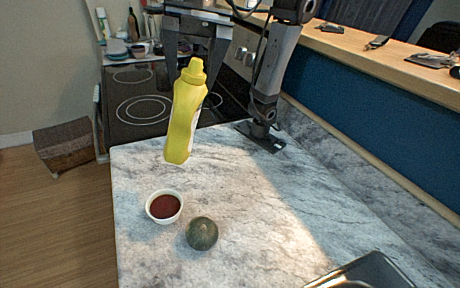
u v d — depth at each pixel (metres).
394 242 0.451
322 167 0.614
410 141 0.417
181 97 0.313
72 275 1.202
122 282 0.385
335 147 0.561
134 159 0.624
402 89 0.409
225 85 0.960
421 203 0.409
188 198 0.525
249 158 0.636
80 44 1.666
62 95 1.873
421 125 0.395
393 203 0.457
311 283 0.387
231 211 0.500
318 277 0.398
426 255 0.422
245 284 0.387
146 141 0.687
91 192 1.632
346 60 0.459
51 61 1.674
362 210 0.508
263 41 0.649
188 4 0.285
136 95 0.907
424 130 0.392
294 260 0.420
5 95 1.719
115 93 0.917
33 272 1.210
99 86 1.138
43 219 1.456
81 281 1.181
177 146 0.367
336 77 0.531
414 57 0.412
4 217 1.462
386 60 0.409
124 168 0.596
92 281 1.182
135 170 0.591
